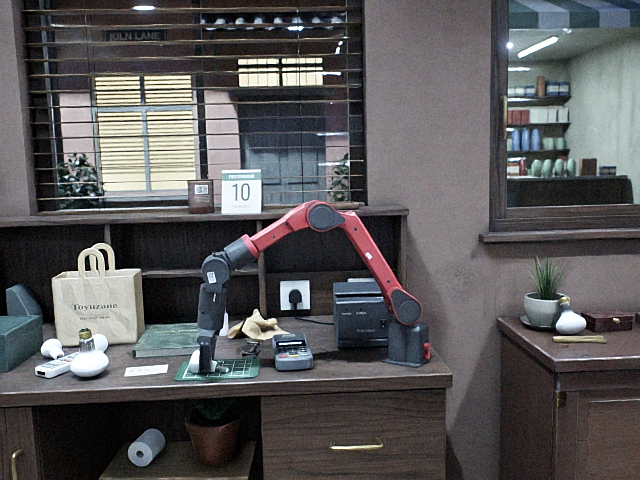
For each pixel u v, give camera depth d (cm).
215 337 129.7
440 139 183.6
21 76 177.4
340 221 130.0
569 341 162.6
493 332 192.2
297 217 130.3
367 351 146.9
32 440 128.4
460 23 179.5
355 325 148.5
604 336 167.5
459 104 182.5
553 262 190.3
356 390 129.8
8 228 179.1
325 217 129.3
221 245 182.9
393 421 131.9
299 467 132.2
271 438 131.0
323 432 131.5
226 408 158.5
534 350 161.7
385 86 180.7
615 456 156.0
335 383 129.3
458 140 183.9
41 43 176.4
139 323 161.9
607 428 154.9
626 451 156.0
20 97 176.3
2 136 177.0
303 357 134.3
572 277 191.2
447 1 178.5
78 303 156.0
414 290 189.1
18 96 175.8
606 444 155.4
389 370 133.3
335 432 131.6
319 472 132.6
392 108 181.6
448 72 181.1
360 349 148.6
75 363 131.8
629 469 156.6
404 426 132.2
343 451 132.2
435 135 183.3
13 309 170.8
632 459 156.3
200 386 127.9
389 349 139.4
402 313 134.4
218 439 155.6
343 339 149.0
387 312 141.1
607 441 155.3
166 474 154.9
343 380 129.4
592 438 155.0
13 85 175.3
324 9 181.9
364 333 148.8
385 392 131.0
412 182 184.8
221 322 132.0
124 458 164.0
